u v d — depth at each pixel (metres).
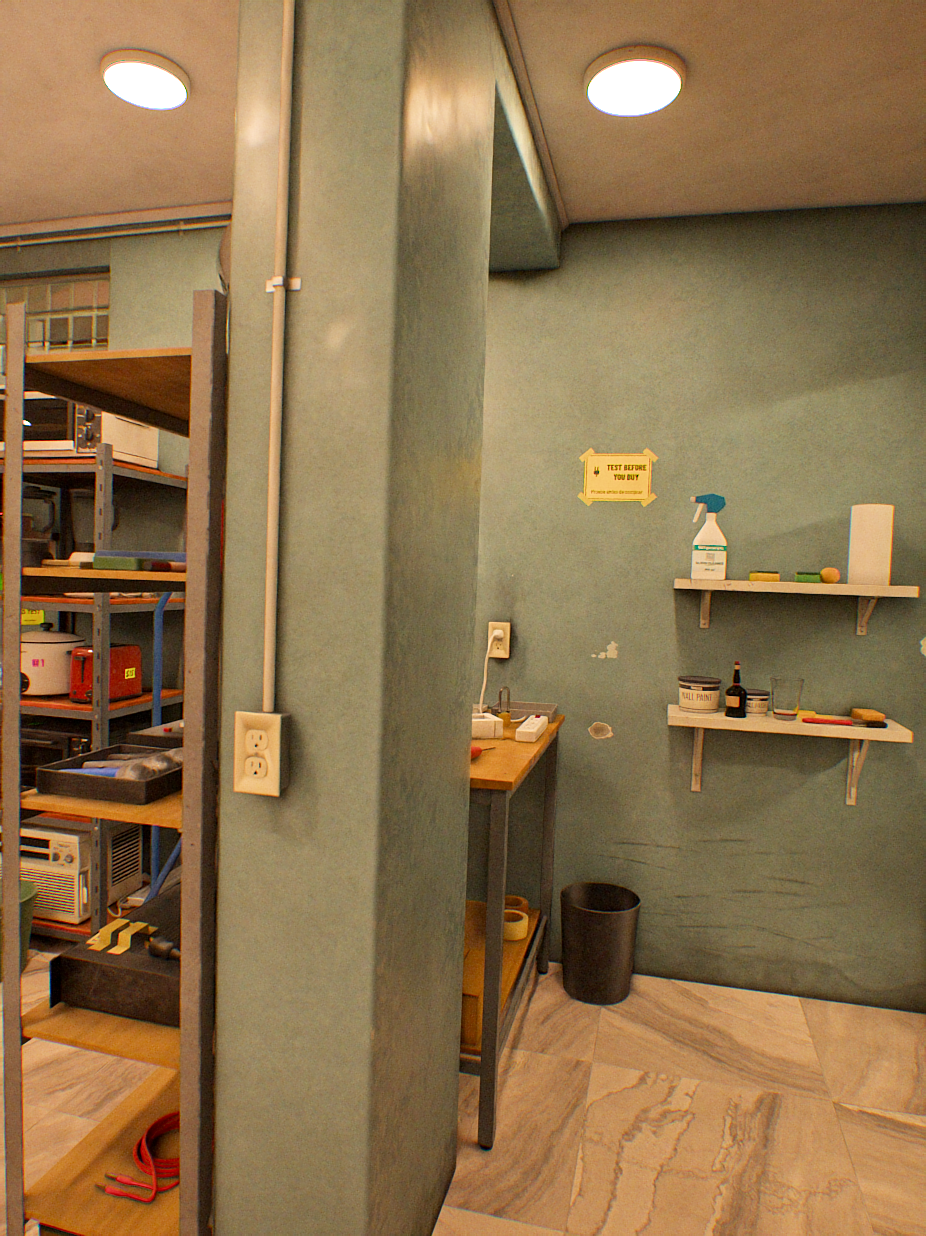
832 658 2.471
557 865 2.708
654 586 2.596
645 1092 2.026
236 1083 1.223
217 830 1.242
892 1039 2.294
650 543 2.594
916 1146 1.840
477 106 1.496
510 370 2.684
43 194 2.858
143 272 3.013
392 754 1.191
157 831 2.463
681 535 2.569
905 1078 2.106
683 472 2.560
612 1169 1.749
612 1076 2.090
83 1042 1.272
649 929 2.640
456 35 1.339
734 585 2.346
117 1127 1.535
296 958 1.190
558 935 2.716
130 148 2.528
